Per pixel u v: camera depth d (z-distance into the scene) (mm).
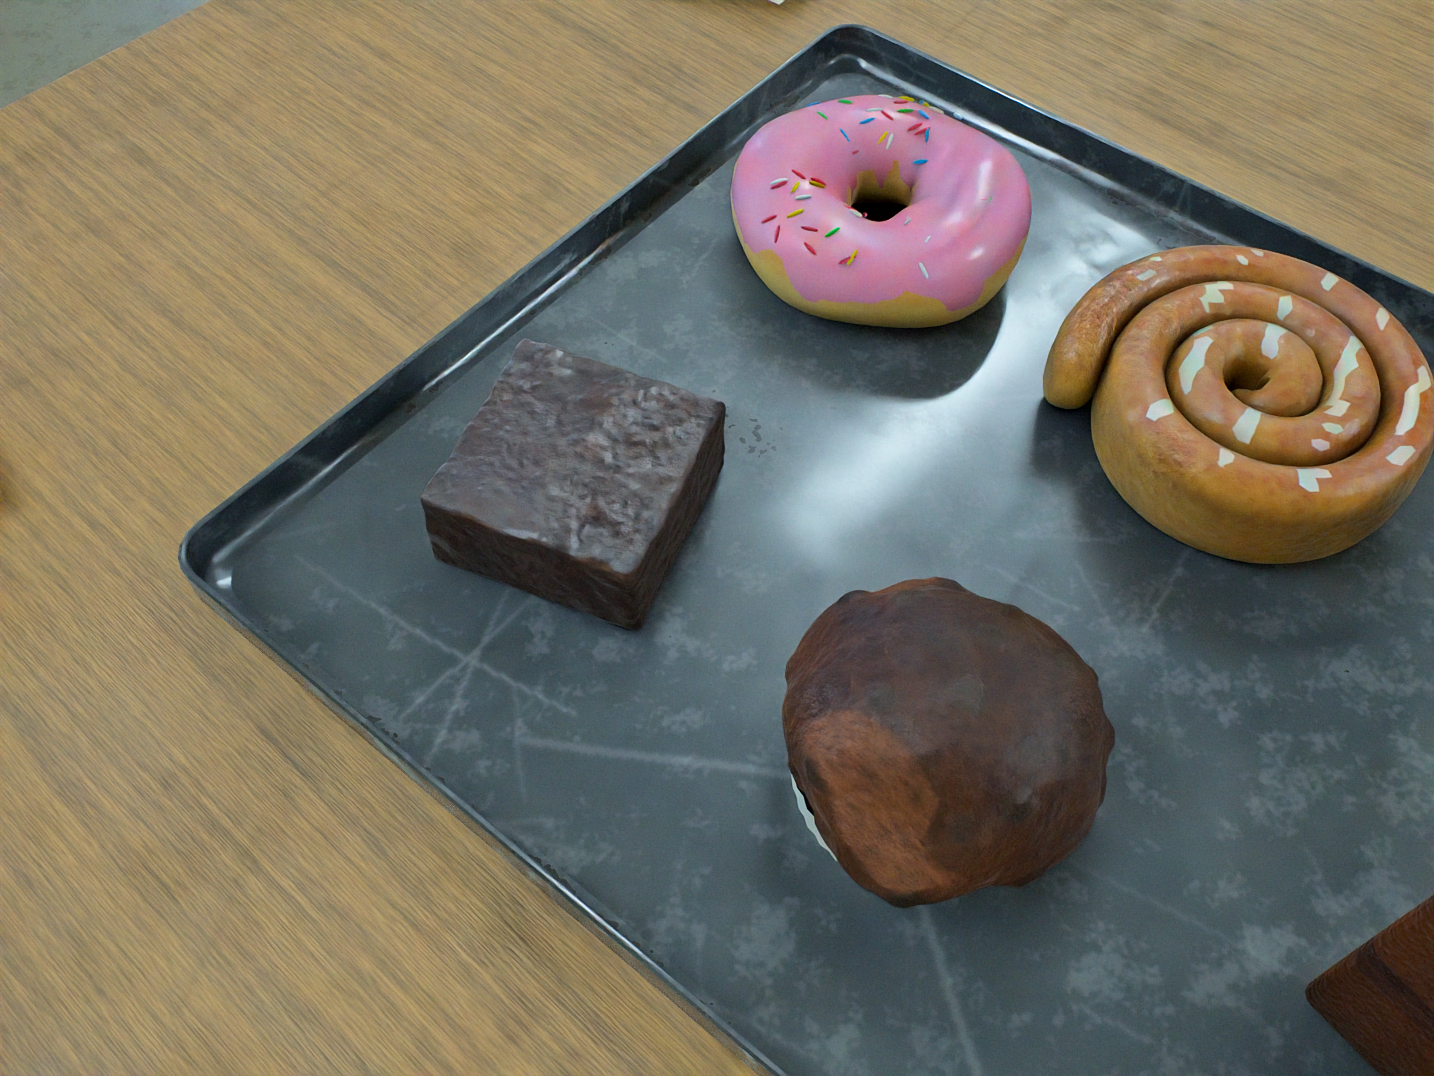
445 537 321
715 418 328
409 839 295
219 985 277
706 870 290
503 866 292
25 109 441
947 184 373
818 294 365
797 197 367
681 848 293
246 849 294
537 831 295
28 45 1677
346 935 283
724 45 464
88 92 446
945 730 258
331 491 348
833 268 360
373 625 325
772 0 463
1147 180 411
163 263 399
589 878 289
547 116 441
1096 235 407
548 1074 267
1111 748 286
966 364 376
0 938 282
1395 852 294
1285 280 352
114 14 1717
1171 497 324
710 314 387
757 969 278
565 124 439
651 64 458
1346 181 426
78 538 341
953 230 359
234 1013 273
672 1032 272
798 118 386
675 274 396
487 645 322
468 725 310
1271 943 282
